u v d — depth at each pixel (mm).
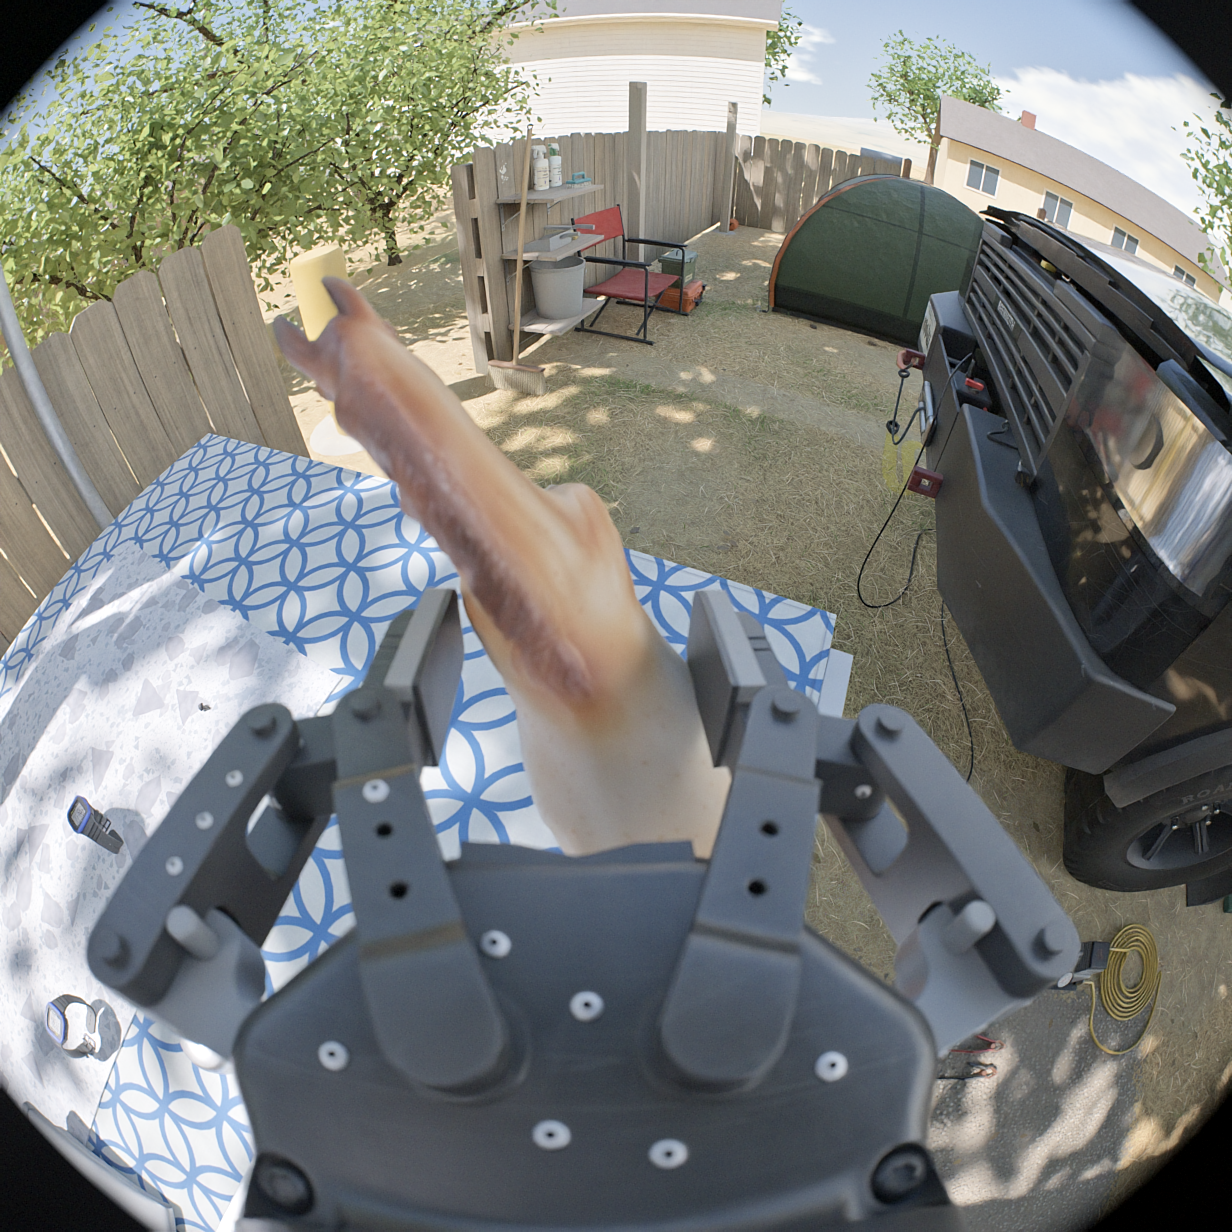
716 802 114
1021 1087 685
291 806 81
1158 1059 544
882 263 2810
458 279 3894
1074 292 671
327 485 816
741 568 1795
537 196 2018
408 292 3770
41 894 332
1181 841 836
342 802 62
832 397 2552
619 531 1898
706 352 2851
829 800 91
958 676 1506
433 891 53
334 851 453
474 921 56
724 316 3246
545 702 111
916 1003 50
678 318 3198
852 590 1735
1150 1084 494
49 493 805
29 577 792
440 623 109
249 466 870
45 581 847
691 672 131
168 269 904
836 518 1954
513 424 2325
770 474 2124
